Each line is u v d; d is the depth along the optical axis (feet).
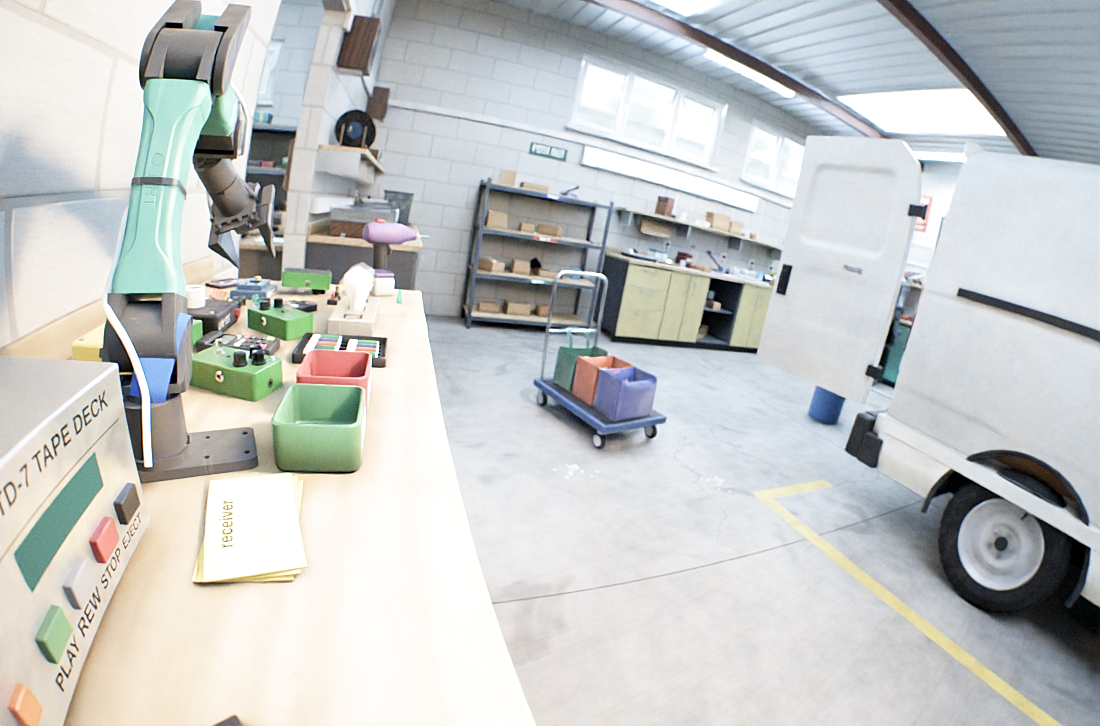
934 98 12.368
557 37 13.672
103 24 0.876
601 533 5.987
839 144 7.643
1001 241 5.429
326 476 1.194
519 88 13.793
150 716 0.369
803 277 8.446
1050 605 5.380
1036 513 4.730
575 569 5.189
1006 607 4.892
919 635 4.788
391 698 0.640
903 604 5.380
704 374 14.843
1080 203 4.459
